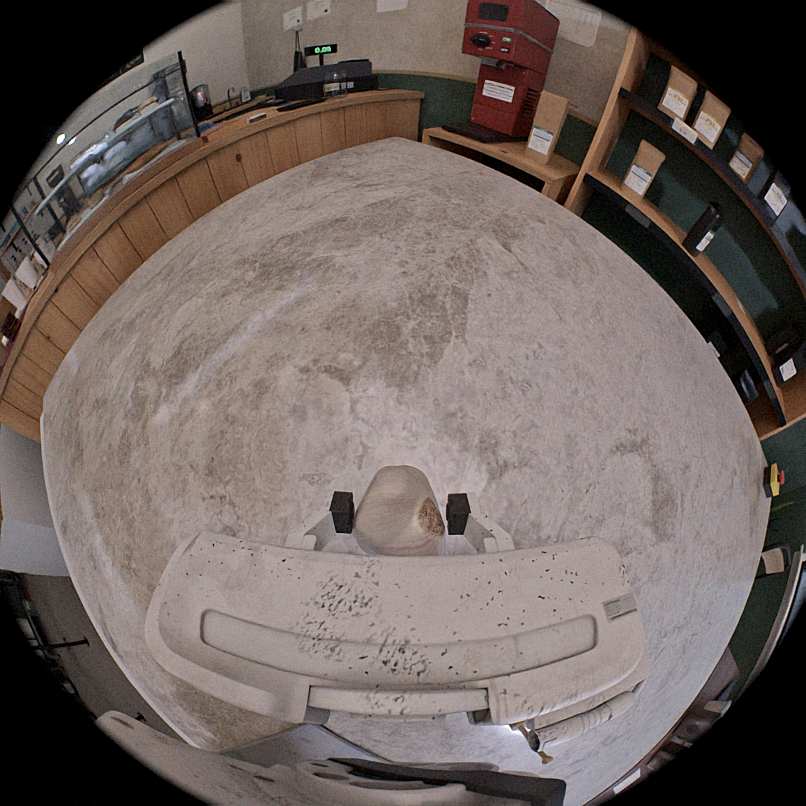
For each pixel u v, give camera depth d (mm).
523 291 376
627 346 358
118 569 196
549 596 80
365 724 166
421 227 417
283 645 65
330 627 73
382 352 325
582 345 349
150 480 251
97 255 409
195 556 86
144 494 243
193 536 95
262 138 598
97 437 258
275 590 82
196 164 499
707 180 282
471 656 65
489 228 431
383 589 88
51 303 311
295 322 336
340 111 687
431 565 98
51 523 408
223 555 91
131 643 150
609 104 263
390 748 149
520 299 369
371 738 156
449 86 688
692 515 260
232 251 391
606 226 821
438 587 89
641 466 289
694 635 170
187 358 312
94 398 280
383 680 58
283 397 300
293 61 747
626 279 427
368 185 474
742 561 207
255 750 111
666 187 465
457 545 255
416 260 384
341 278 365
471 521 133
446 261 387
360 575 93
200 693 148
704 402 337
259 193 473
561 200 743
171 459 264
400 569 96
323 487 269
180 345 320
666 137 292
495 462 286
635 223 699
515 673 55
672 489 277
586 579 83
